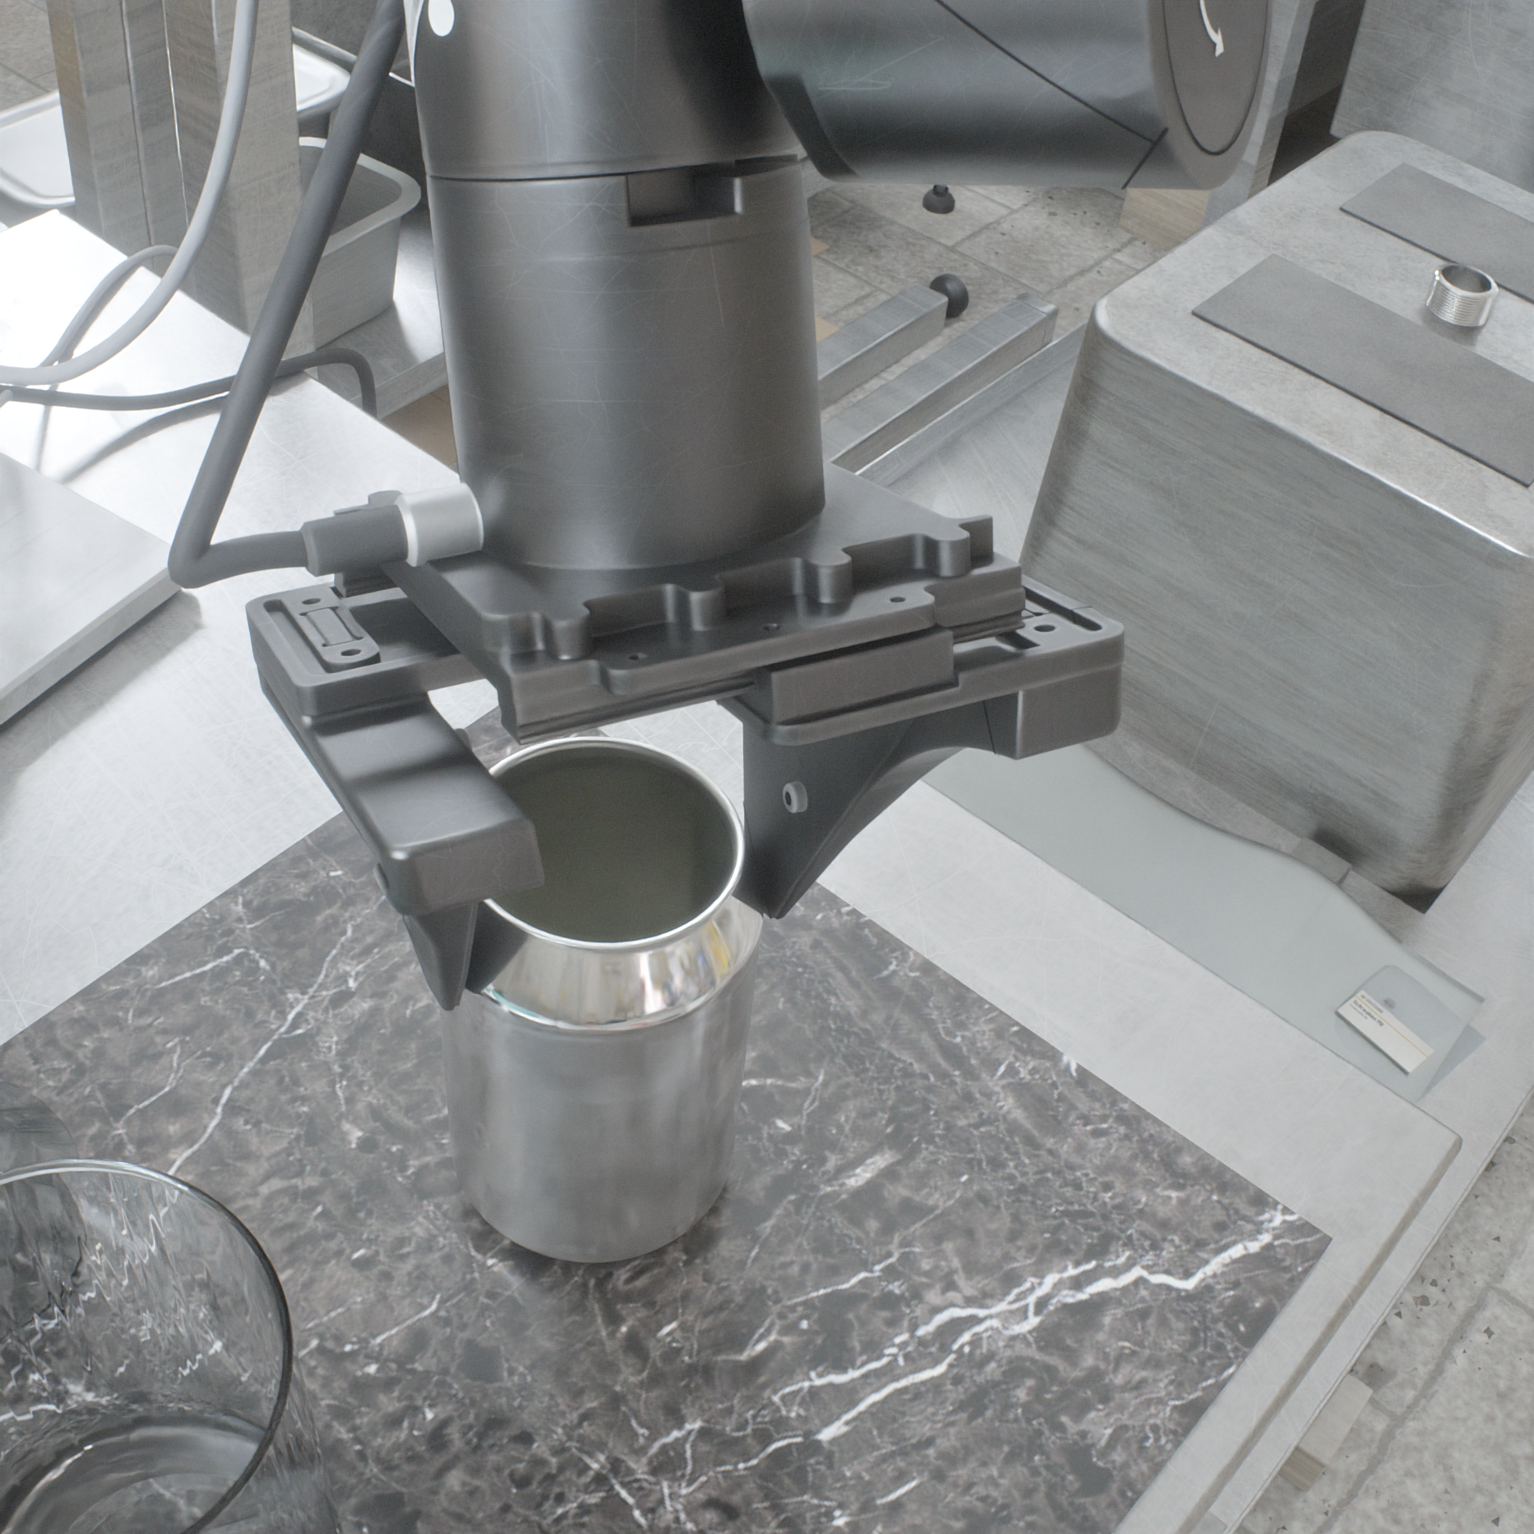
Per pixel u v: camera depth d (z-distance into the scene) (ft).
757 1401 1.321
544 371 0.866
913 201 6.685
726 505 0.898
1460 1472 3.427
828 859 1.184
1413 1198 1.505
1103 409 4.197
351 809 0.861
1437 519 3.767
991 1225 1.443
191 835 1.654
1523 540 3.698
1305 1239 1.455
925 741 1.021
